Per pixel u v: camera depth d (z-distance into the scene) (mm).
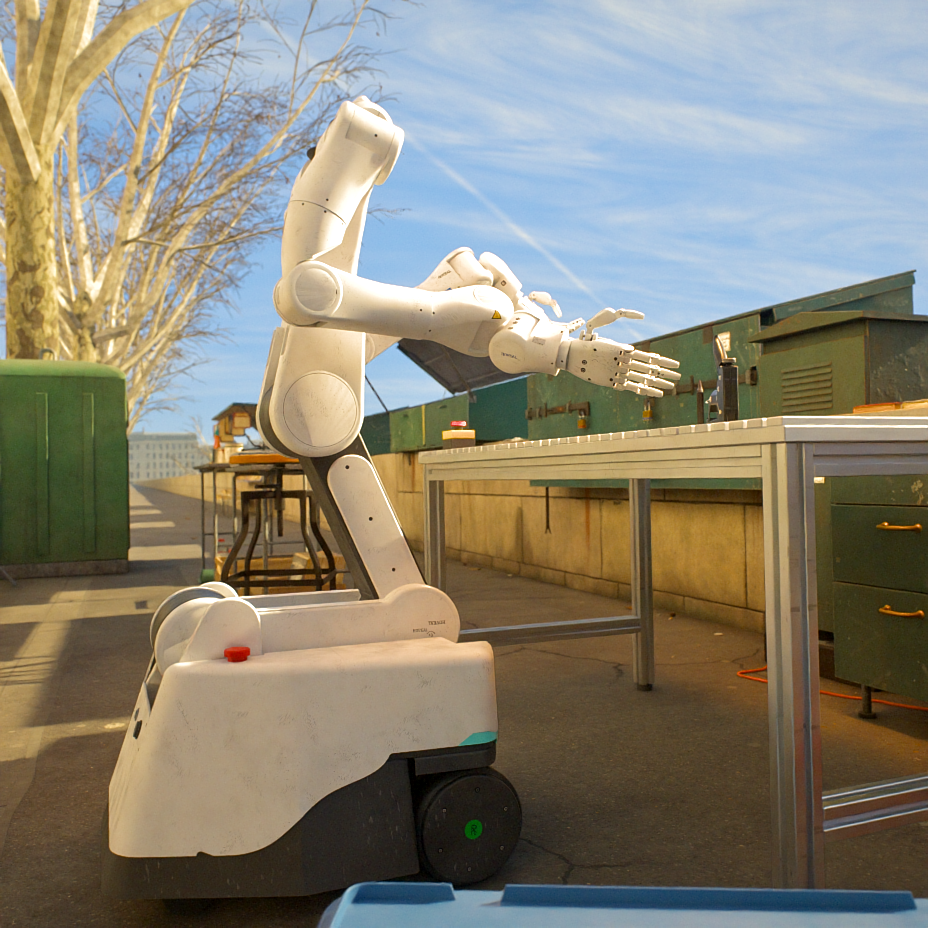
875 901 679
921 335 2675
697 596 3947
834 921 660
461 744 1366
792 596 1116
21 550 6110
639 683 2641
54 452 6199
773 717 1144
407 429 7620
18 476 6114
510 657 3161
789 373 2886
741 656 3102
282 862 1269
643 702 2508
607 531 4681
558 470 1713
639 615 2637
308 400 1470
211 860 1270
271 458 3158
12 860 1537
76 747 2186
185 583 5636
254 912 1335
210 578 5535
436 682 1367
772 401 2964
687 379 3647
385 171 1359
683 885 1395
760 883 1397
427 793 1386
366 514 1537
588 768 1957
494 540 6127
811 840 1123
